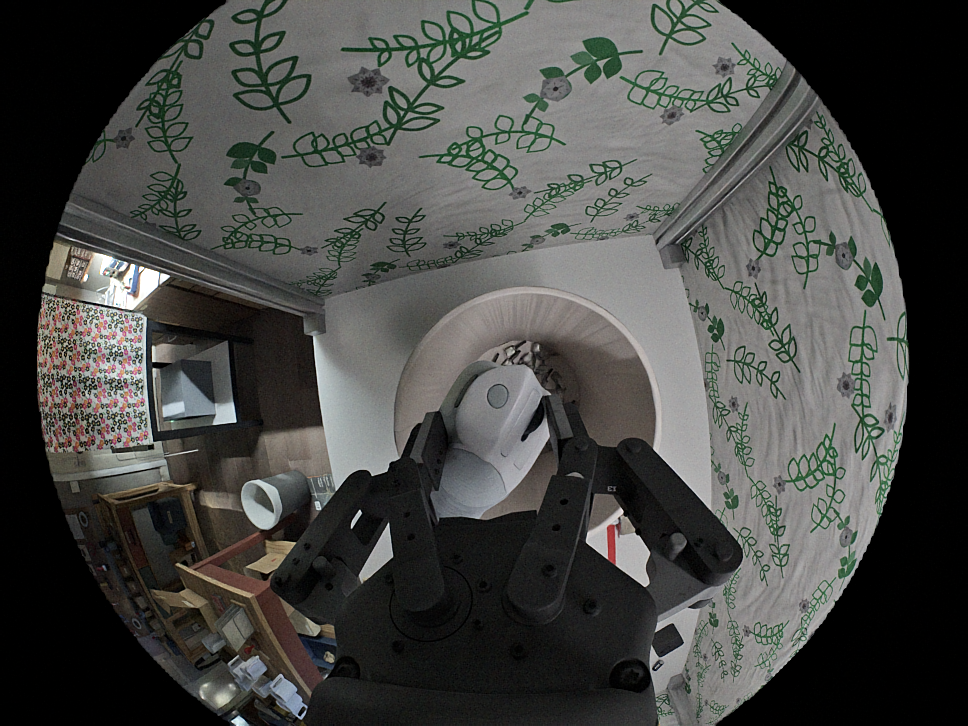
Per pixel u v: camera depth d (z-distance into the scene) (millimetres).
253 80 122
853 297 138
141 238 200
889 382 84
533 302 270
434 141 248
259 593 706
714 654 316
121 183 123
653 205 405
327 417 597
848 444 152
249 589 729
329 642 1124
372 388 585
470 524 83
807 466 224
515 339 524
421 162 276
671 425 495
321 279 513
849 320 150
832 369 185
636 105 204
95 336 584
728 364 406
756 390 338
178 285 959
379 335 589
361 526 108
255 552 1591
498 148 271
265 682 567
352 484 106
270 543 1253
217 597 644
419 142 246
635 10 96
